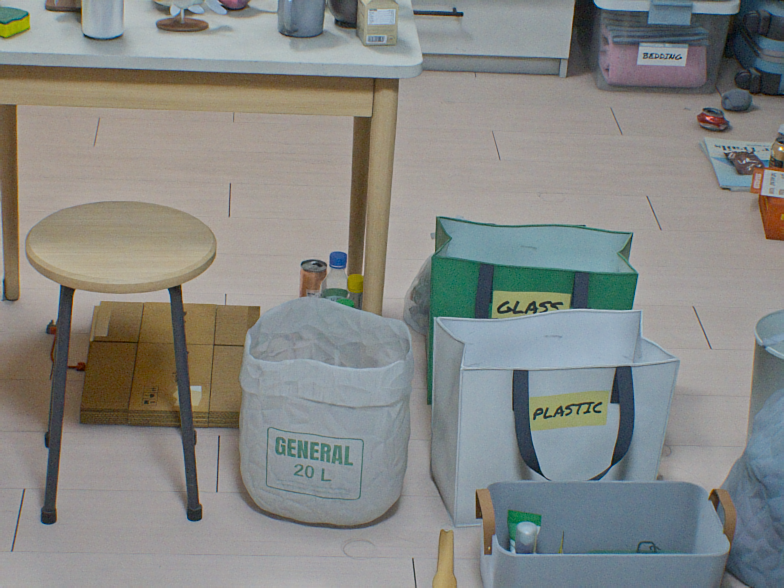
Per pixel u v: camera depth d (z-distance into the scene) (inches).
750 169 183.99
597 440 127.00
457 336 130.76
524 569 116.40
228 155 181.71
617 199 178.00
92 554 123.72
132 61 122.39
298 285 158.83
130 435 136.71
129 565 122.90
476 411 124.80
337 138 186.93
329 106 126.41
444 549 123.15
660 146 189.94
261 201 173.01
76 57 122.06
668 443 140.07
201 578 122.12
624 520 124.98
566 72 205.07
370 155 128.16
